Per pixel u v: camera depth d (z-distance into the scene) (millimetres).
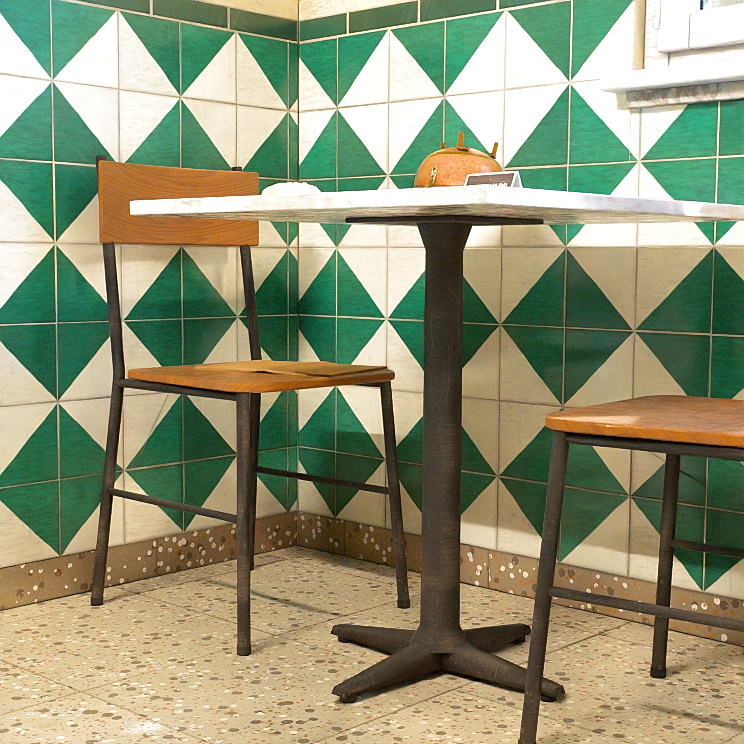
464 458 2556
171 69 2554
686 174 2182
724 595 2184
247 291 2578
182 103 2581
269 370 2258
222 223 2543
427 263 1964
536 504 2441
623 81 2186
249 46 2701
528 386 2437
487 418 2509
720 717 1830
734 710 1860
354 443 2764
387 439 2358
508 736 1748
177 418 2626
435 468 1979
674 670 2038
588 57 2300
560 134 2351
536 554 2449
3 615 2325
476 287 2507
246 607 2092
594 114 2299
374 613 2352
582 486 2367
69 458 2439
